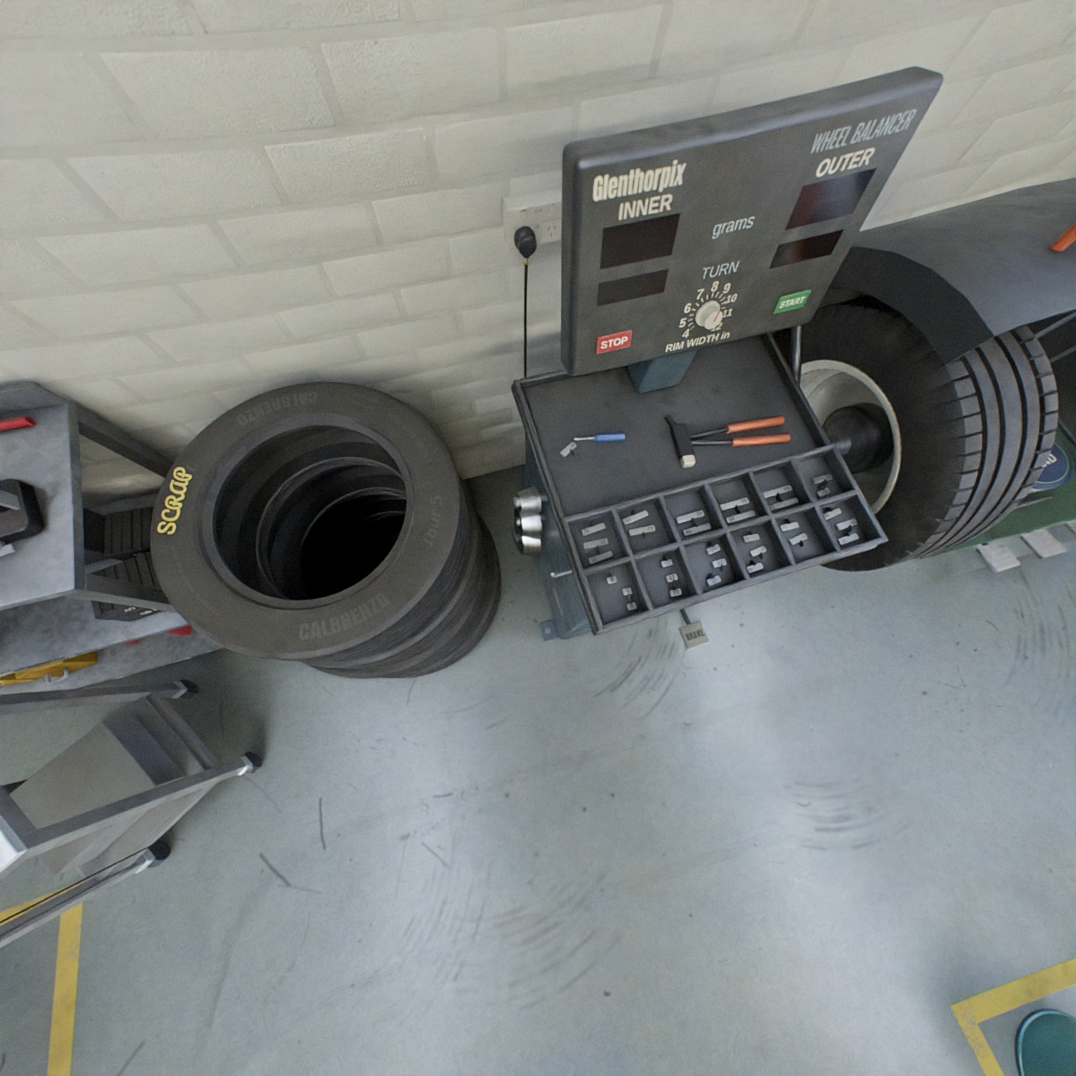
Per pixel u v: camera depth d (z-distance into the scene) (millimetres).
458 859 1409
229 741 1474
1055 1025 1350
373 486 1268
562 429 905
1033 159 1122
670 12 634
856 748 1569
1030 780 1572
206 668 1536
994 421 758
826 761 1551
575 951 1357
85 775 1154
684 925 1390
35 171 603
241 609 790
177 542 819
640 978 1348
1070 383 1340
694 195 563
